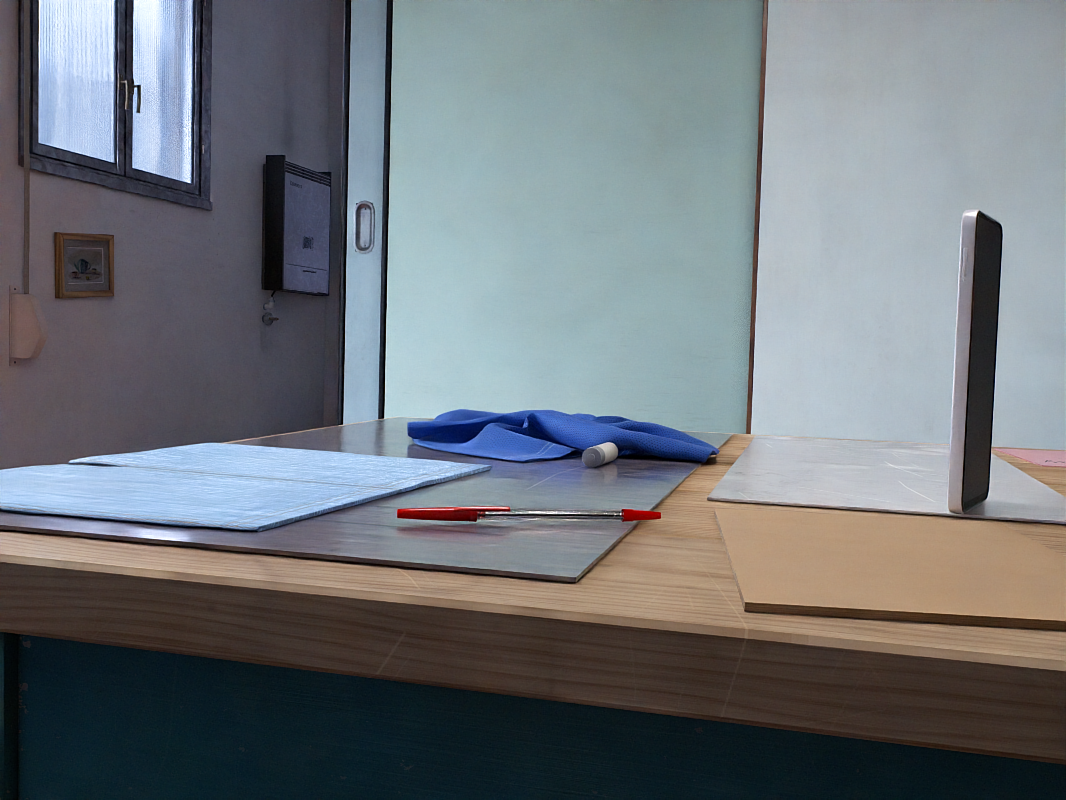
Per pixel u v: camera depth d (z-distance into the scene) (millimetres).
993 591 385
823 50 2420
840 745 386
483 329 2712
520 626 355
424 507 546
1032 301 2323
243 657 386
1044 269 2314
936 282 2376
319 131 5110
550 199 2647
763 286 2482
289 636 380
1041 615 351
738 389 2540
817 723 330
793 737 390
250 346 4578
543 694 354
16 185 3220
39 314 3204
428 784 432
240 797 457
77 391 3524
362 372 2845
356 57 2808
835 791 387
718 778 399
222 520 475
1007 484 719
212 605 388
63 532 455
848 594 373
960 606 360
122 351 3742
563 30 2618
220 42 4255
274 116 4692
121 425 3754
